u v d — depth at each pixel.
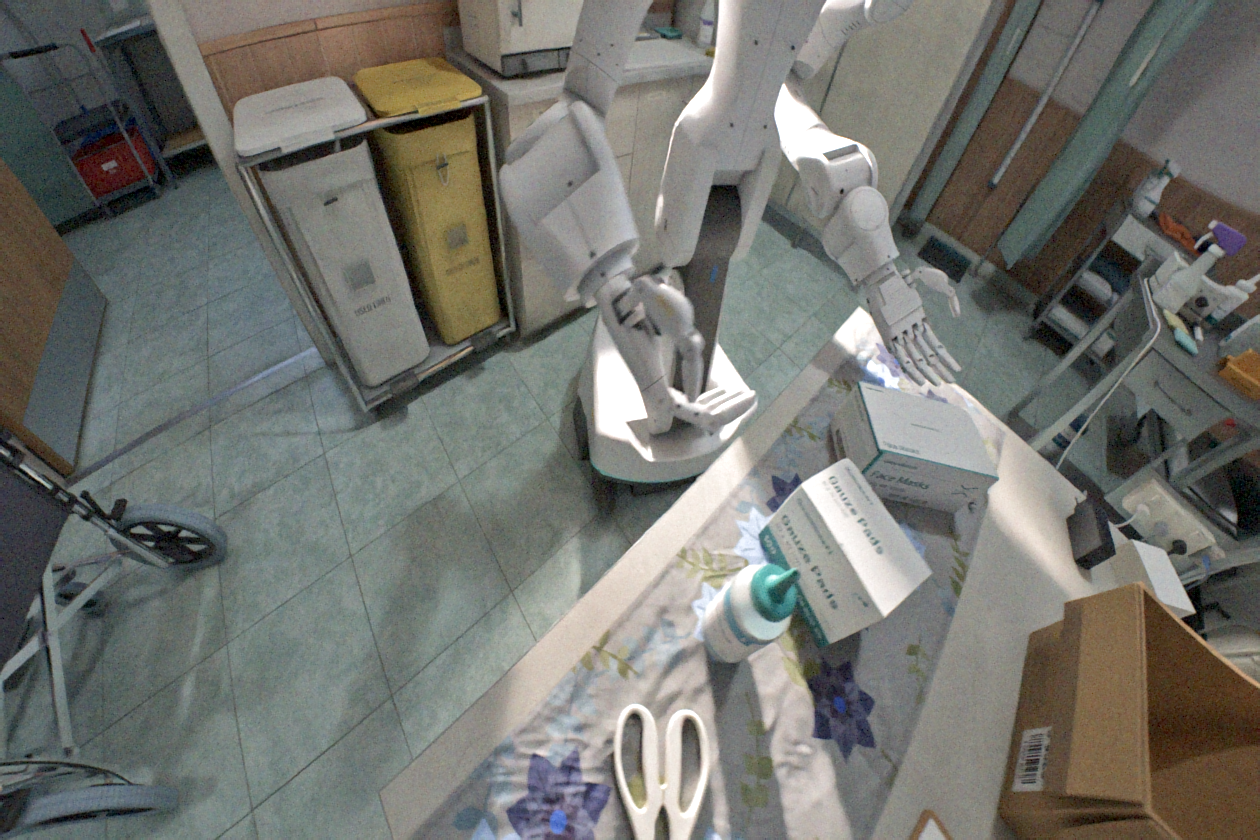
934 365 0.545
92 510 0.705
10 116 1.526
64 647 0.840
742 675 0.378
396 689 0.943
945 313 2.167
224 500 1.168
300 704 0.894
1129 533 1.170
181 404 1.358
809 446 0.552
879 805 0.317
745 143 0.655
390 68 1.049
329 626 1.006
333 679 0.936
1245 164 1.293
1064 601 0.435
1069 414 1.035
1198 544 0.797
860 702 0.367
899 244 2.614
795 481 0.516
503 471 1.336
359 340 1.198
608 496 1.149
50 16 1.663
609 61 0.535
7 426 0.917
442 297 1.332
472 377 1.567
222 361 1.499
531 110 1.074
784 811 0.315
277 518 1.158
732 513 0.482
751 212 0.746
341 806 0.792
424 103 0.924
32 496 0.565
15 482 0.536
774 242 2.420
